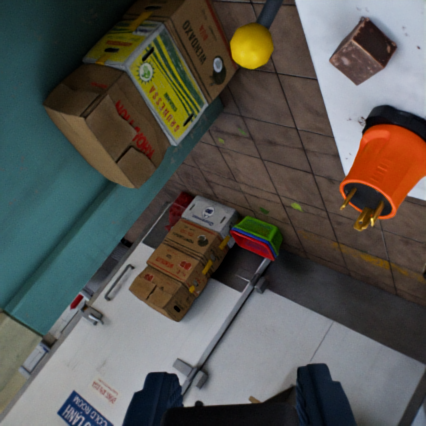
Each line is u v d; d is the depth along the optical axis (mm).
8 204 1692
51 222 1842
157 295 3106
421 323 2741
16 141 1647
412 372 2618
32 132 1679
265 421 110
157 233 3765
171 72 1727
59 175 1808
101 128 1570
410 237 2275
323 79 438
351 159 511
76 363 3355
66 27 1658
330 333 2905
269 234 3069
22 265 1805
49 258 1866
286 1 1564
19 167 1682
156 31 1634
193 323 3193
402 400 2560
